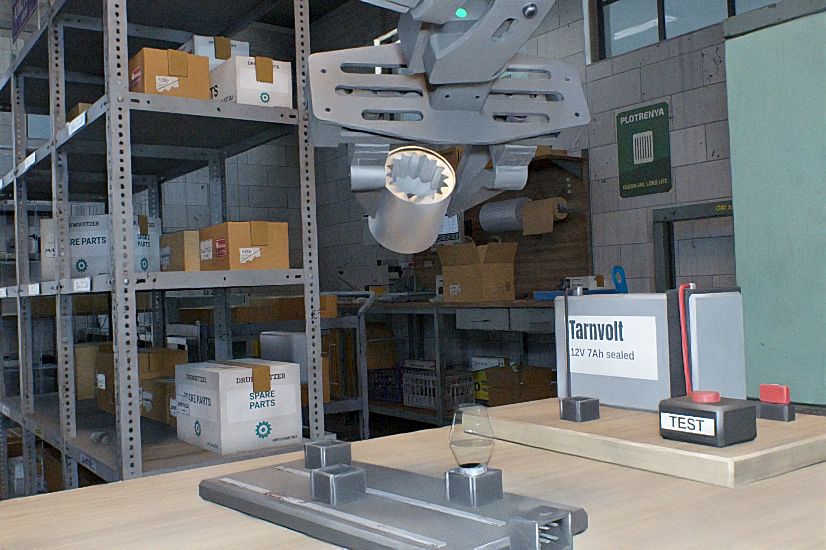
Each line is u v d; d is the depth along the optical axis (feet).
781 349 3.081
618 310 2.157
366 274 22.685
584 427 1.913
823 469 1.646
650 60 14.643
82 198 11.160
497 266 15.456
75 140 7.382
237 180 24.155
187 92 6.177
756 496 1.469
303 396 10.855
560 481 1.642
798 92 3.000
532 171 16.978
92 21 7.504
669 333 2.011
